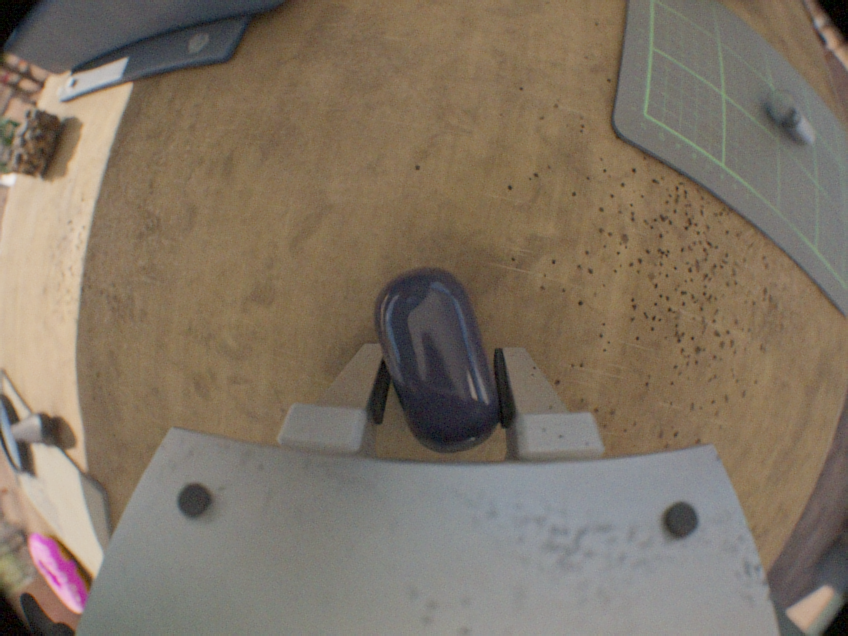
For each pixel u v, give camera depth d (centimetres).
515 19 11.5
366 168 12.3
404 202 12.3
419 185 12.3
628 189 11.9
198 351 13.2
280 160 12.4
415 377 7.1
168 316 13.1
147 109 12.5
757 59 10.1
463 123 12.0
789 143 10.6
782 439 12.2
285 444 6.3
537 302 12.4
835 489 88.9
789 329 11.8
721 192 11.3
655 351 12.3
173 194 12.7
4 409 13.0
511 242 12.3
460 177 12.2
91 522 14.2
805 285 11.5
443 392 7.0
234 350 13.1
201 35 10.9
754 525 12.6
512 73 11.7
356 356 9.2
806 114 10.1
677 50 10.7
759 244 11.6
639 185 11.8
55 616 11.3
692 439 12.5
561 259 12.2
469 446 7.5
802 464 12.2
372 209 12.4
